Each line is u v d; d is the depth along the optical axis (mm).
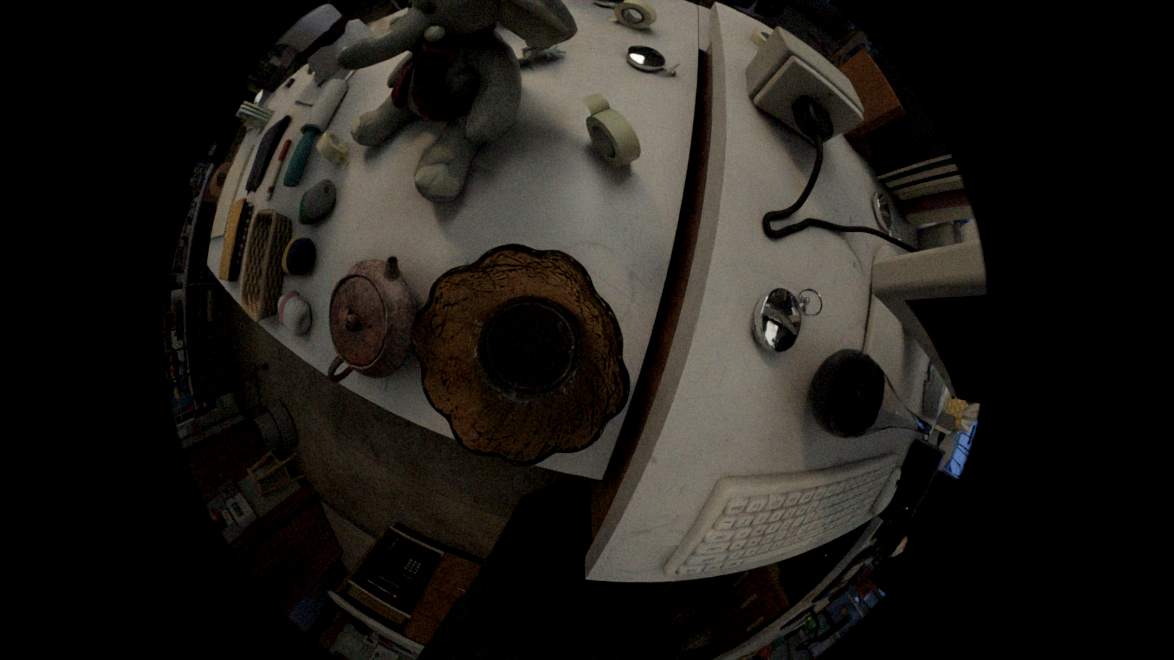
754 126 167
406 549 1035
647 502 197
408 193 248
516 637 318
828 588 223
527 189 246
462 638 310
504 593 522
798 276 178
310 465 1257
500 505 1198
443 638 302
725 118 169
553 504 970
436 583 866
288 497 948
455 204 249
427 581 888
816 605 263
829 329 181
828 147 163
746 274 180
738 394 188
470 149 220
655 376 243
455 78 162
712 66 195
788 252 177
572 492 995
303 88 218
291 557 579
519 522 939
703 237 201
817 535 183
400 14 202
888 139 96
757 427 190
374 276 209
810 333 182
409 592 727
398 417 1171
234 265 240
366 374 228
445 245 253
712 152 199
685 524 200
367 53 80
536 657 238
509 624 378
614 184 244
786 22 756
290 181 213
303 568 645
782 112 147
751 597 518
